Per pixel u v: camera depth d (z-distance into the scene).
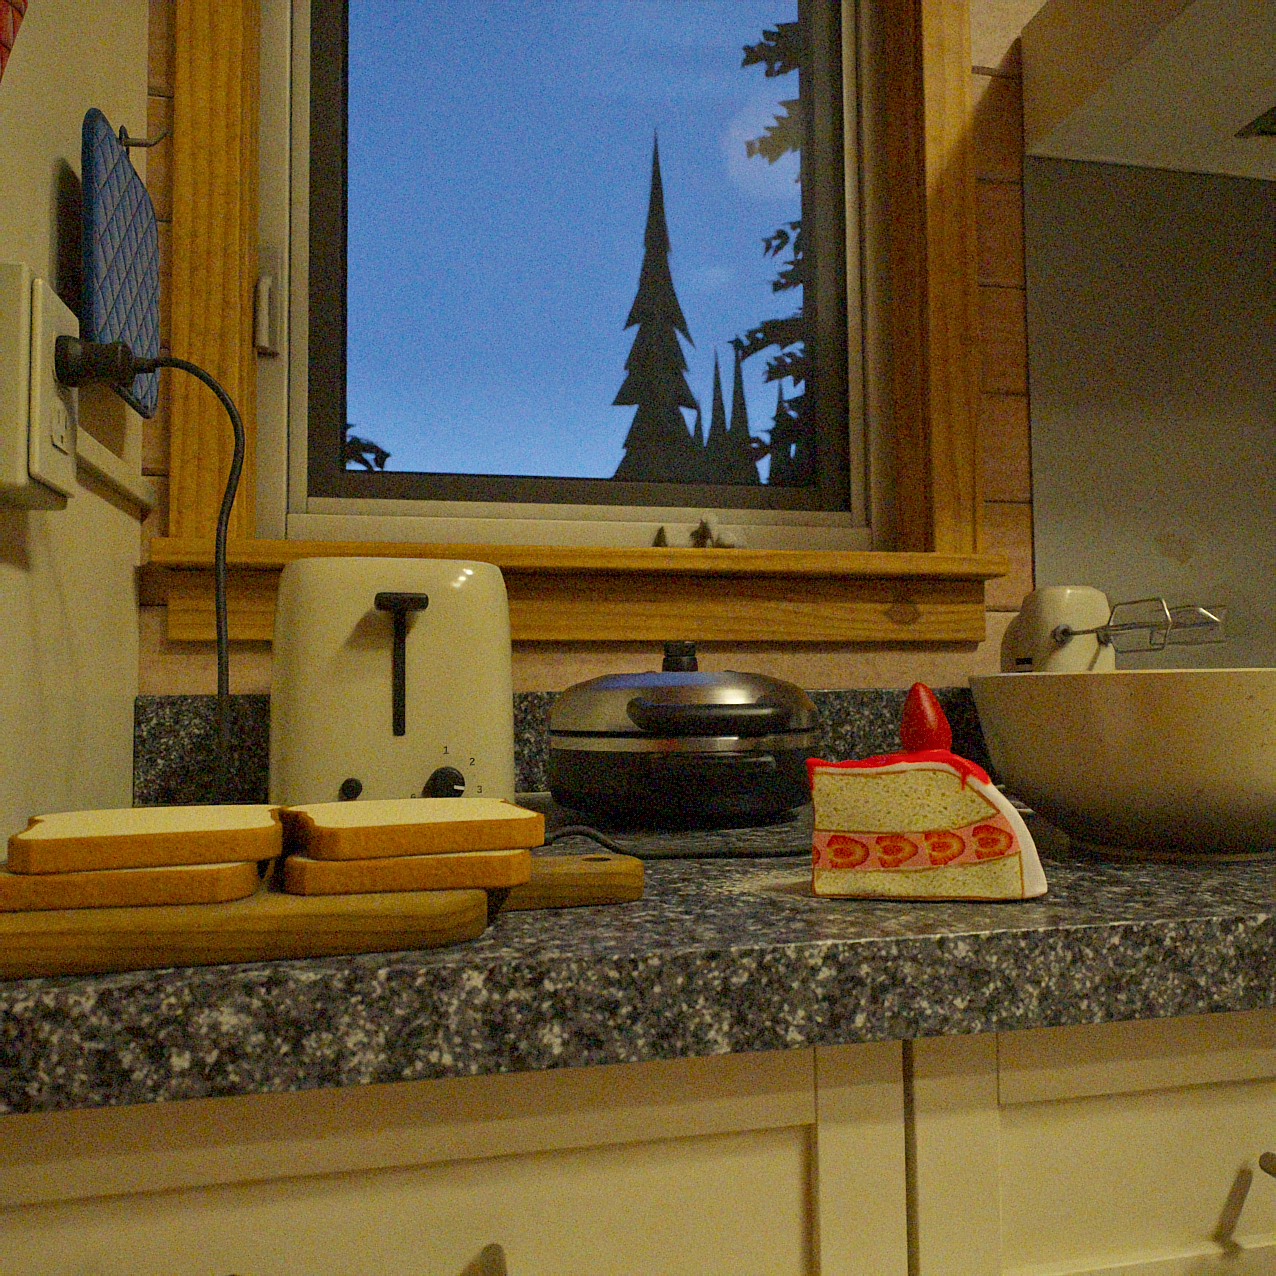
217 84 0.978
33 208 0.686
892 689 1.081
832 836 0.488
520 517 1.108
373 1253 0.408
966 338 1.125
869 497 1.186
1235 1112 0.490
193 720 0.939
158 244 0.891
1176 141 1.149
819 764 0.489
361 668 0.685
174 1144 0.388
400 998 0.373
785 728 0.754
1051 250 1.166
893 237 1.190
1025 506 1.148
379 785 0.682
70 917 0.380
